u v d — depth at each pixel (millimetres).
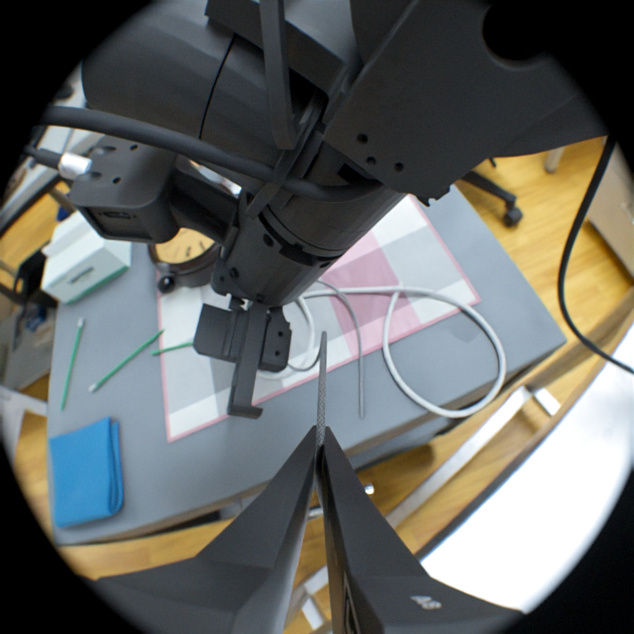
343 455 93
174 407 305
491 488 268
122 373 342
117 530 267
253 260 142
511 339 252
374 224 117
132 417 314
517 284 270
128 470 290
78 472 292
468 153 61
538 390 763
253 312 172
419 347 270
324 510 92
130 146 128
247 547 58
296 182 85
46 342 1244
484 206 1241
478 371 249
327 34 64
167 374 323
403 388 255
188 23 63
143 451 295
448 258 296
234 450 273
